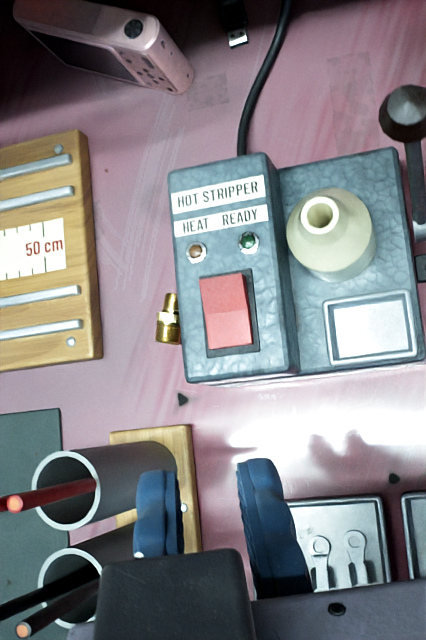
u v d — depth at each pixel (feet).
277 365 1.086
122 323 1.449
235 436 1.349
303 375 1.181
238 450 1.344
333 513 1.266
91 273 1.446
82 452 1.060
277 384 1.334
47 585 1.042
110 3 1.541
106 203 1.490
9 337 1.448
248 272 1.114
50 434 1.466
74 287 1.411
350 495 1.255
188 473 1.331
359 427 1.277
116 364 1.444
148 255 1.447
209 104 1.439
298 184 1.208
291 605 0.528
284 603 0.531
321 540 1.261
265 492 0.736
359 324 1.140
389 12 1.340
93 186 1.505
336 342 1.148
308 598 0.534
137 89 1.496
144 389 1.418
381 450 1.261
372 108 1.331
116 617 0.439
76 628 0.526
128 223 1.469
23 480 1.475
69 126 1.540
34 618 0.809
